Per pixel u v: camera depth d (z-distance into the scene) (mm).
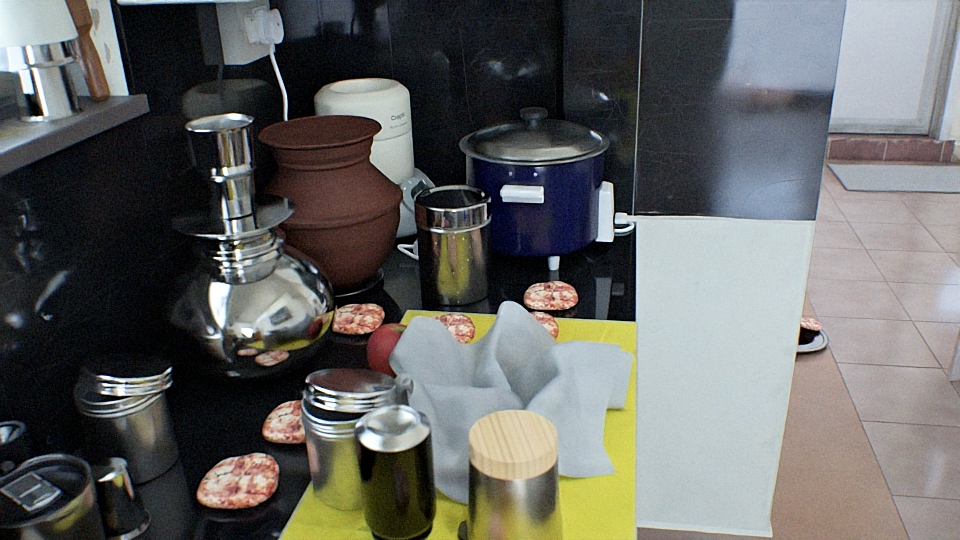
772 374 1501
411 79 1520
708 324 1482
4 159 735
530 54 1461
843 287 2905
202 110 1099
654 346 1521
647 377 1551
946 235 3314
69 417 854
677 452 1610
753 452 1579
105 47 927
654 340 1515
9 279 760
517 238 1203
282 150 1087
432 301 1158
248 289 888
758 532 1653
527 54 1462
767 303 1444
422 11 1464
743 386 1522
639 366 1544
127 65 933
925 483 1921
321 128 1161
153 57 978
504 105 1509
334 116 1214
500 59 1475
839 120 4297
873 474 1960
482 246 1129
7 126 827
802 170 1332
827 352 2496
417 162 1588
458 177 1585
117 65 935
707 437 1583
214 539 731
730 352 1497
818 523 1814
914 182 3919
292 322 900
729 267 1429
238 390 962
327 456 736
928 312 2709
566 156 1159
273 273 909
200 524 750
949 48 4026
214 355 884
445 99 1524
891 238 3304
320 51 1509
